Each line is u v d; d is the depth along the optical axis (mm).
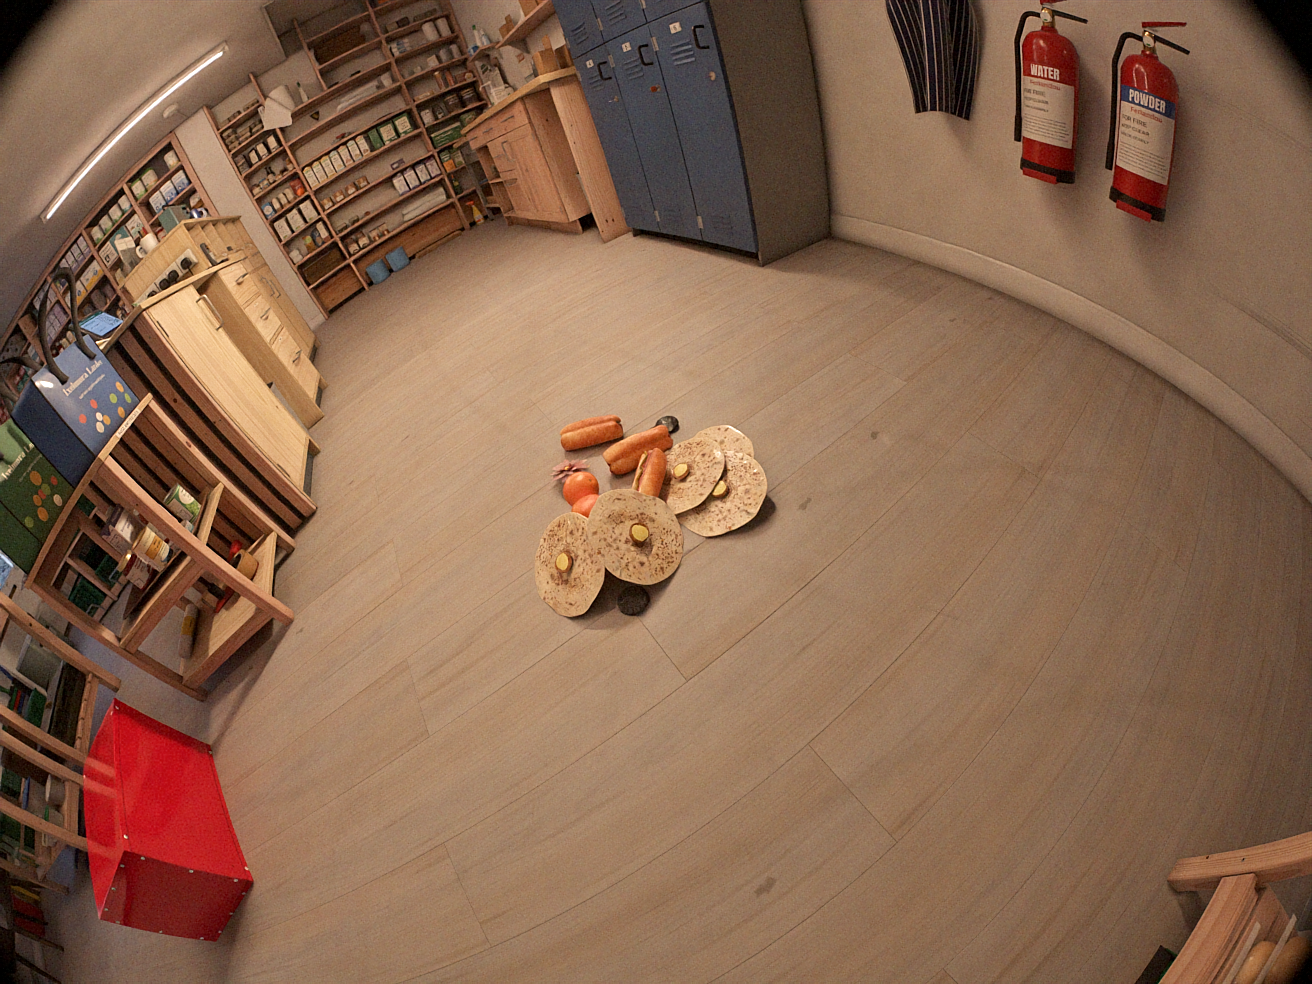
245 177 2156
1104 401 719
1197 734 309
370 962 425
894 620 613
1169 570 471
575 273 1836
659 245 1811
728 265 1498
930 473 750
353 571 1000
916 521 701
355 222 3141
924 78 759
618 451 913
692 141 1217
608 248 1961
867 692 563
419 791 619
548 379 1282
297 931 455
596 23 1040
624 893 474
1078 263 778
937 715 512
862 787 488
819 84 1049
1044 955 253
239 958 394
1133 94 291
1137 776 335
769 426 927
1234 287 375
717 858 480
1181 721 337
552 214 2255
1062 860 325
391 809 605
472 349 1606
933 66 648
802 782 515
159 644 1116
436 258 3217
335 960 422
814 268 1347
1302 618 246
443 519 1019
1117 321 756
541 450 1075
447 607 849
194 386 791
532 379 1310
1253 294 329
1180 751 314
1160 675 394
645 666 678
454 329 1828
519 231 2845
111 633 607
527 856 528
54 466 389
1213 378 542
